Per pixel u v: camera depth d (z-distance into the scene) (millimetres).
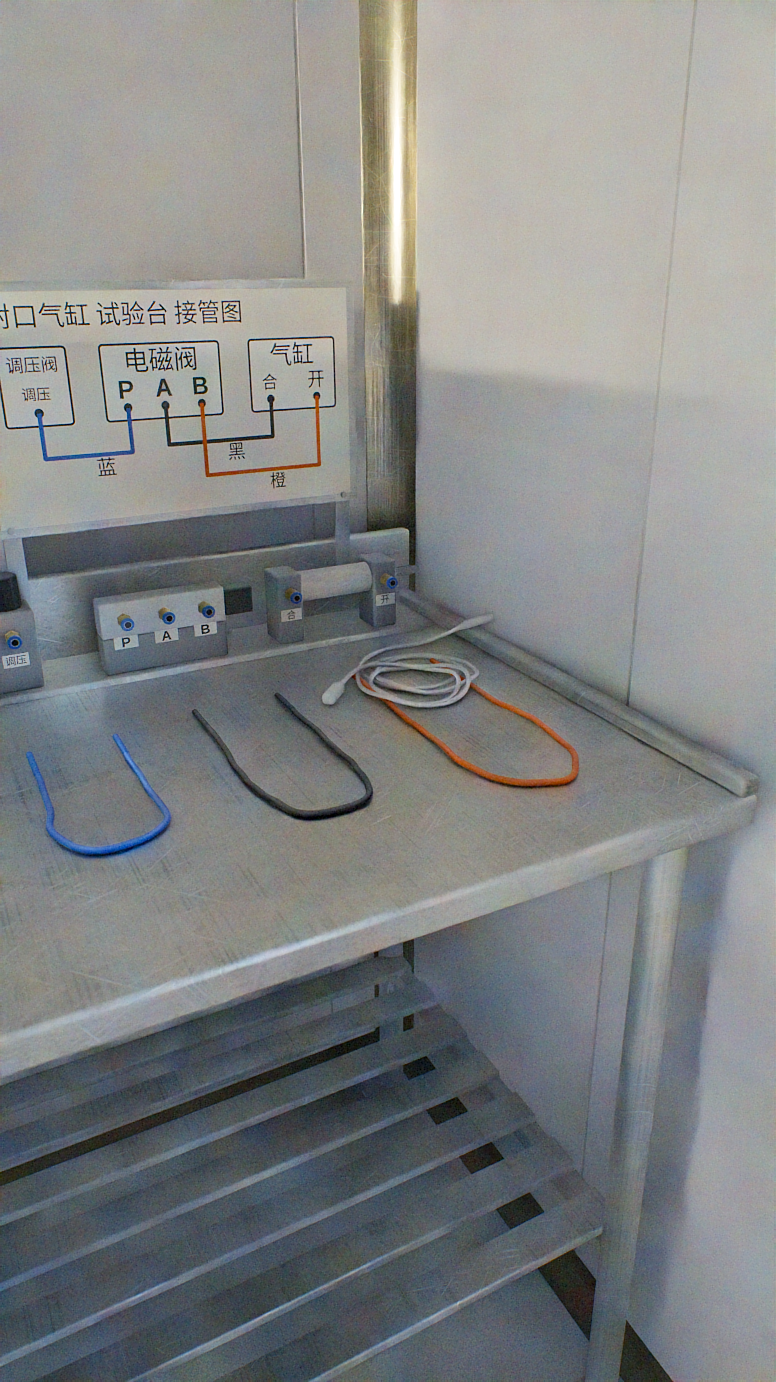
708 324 809
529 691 1034
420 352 1231
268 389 1131
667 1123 1069
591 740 923
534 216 983
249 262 1155
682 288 827
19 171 1015
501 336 1071
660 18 794
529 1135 1185
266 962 635
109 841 763
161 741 928
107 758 896
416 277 1206
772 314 751
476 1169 1477
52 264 1059
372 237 1212
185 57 1051
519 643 1153
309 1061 1648
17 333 989
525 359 1040
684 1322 1111
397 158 1175
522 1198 1408
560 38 902
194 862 734
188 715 984
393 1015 1365
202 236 1121
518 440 1079
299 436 1168
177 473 1115
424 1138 1167
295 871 722
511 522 1121
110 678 1056
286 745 918
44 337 1002
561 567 1052
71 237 1059
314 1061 1652
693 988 986
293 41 1095
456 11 1034
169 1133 1177
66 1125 1189
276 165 1132
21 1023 576
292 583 1127
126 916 672
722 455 822
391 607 1201
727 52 743
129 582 1139
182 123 1071
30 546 1150
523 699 1014
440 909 693
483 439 1141
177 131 1072
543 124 945
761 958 892
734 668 855
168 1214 1078
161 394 1076
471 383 1141
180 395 1086
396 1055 1293
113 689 1048
